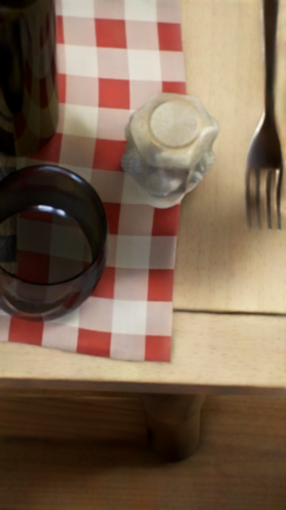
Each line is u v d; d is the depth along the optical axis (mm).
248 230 864
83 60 892
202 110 772
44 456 1569
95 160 872
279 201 865
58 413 1475
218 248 859
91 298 845
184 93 888
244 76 895
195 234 861
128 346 837
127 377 833
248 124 885
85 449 1574
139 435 1472
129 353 836
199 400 1305
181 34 900
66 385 846
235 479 1572
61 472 1565
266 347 842
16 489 1557
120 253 854
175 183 784
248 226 843
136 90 887
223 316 847
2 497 1553
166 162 764
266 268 857
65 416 1474
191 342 840
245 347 841
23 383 844
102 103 883
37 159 870
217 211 866
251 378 836
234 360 838
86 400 1481
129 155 789
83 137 876
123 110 883
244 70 896
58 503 1554
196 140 763
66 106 882
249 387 837
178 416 1323
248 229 864
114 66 891
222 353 839
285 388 838
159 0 907
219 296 850
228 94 890
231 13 908
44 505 1553
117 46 896
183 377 834
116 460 1572
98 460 1571
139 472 1569
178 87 889
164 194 798
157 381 834
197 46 899
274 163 873
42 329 838
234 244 861
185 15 906
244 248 860
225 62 897
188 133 761
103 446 1576
